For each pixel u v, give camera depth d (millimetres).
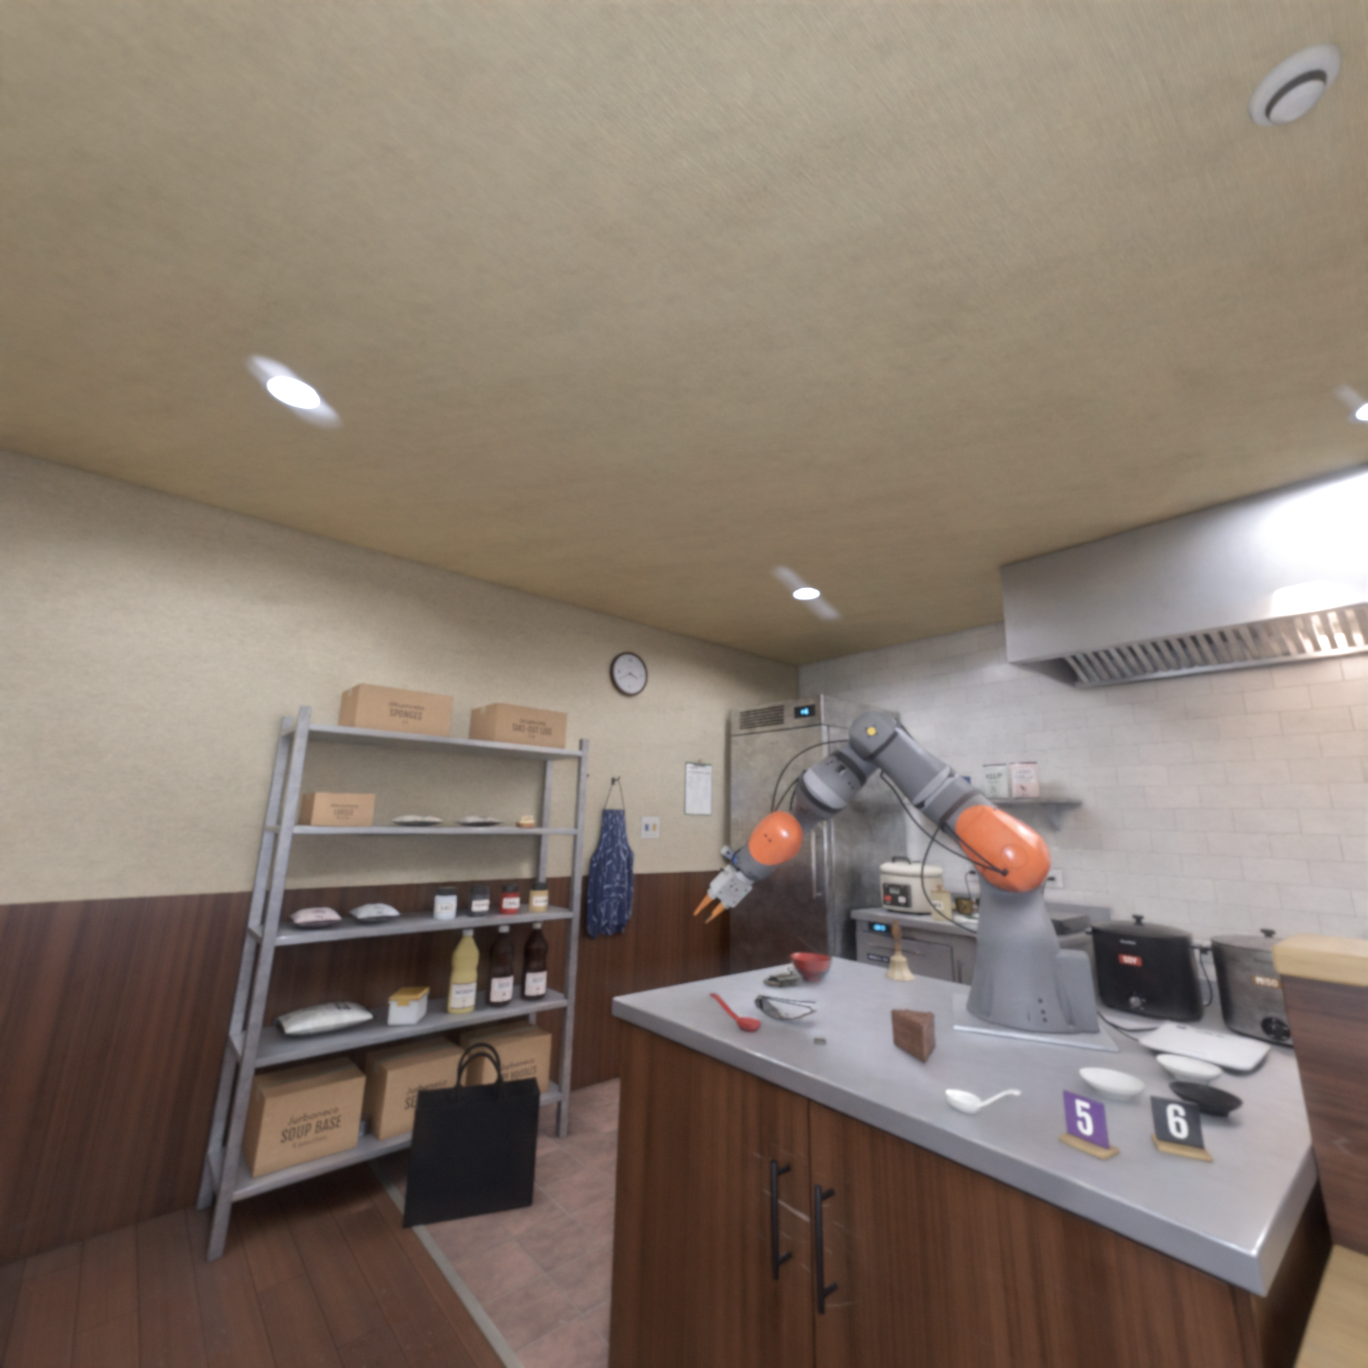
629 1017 1519
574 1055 3143
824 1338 1046
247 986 2323
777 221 1275
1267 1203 785
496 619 3213
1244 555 2251
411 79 1055
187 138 1160
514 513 2493
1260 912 2668
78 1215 2021
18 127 1158
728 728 4180
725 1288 1206
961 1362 893
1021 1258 856
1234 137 1123
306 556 2692
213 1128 2212
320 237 1339
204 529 2477
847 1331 1019
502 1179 2177
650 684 3803
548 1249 1977
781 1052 1227
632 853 3475
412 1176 2097
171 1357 1594
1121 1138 930
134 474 2290
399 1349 1612
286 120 1123
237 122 1130
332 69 1047
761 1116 1202
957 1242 917
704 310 1494
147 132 1154
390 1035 2304
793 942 3427
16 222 1339
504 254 1363
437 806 2887
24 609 2131
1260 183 1200
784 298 1456
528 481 2256
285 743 2506
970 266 1369
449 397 1821
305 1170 2096
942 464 2098
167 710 2324
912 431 1928
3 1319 1720
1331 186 1207
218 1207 1946
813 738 3535
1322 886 2550
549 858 3208
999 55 1008
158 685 2318
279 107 1104
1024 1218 860
